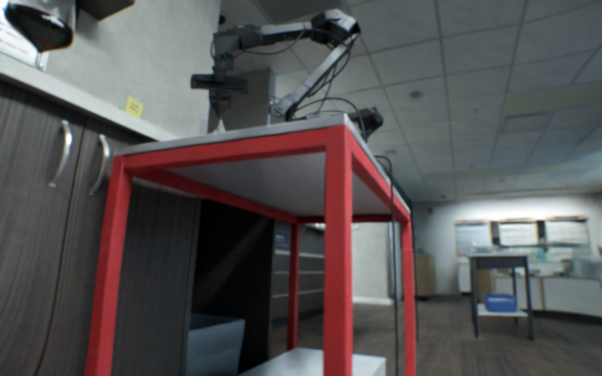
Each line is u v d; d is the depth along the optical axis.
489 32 2.628
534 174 6.470
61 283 0.586
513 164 5.919
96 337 0.575
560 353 2.446
